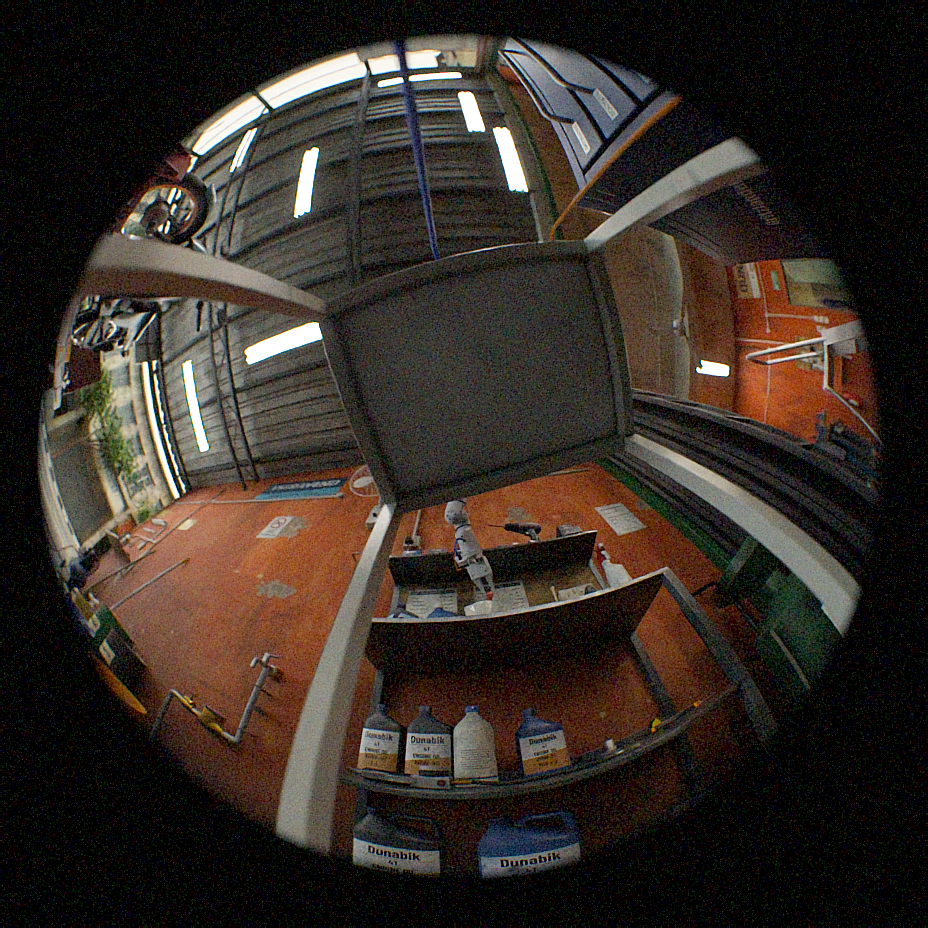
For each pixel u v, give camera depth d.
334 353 0.299
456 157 1.475
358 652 0.159
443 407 0.357
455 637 0.521
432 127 1.194
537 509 1.517
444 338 0.322
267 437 2.454
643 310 2.391
